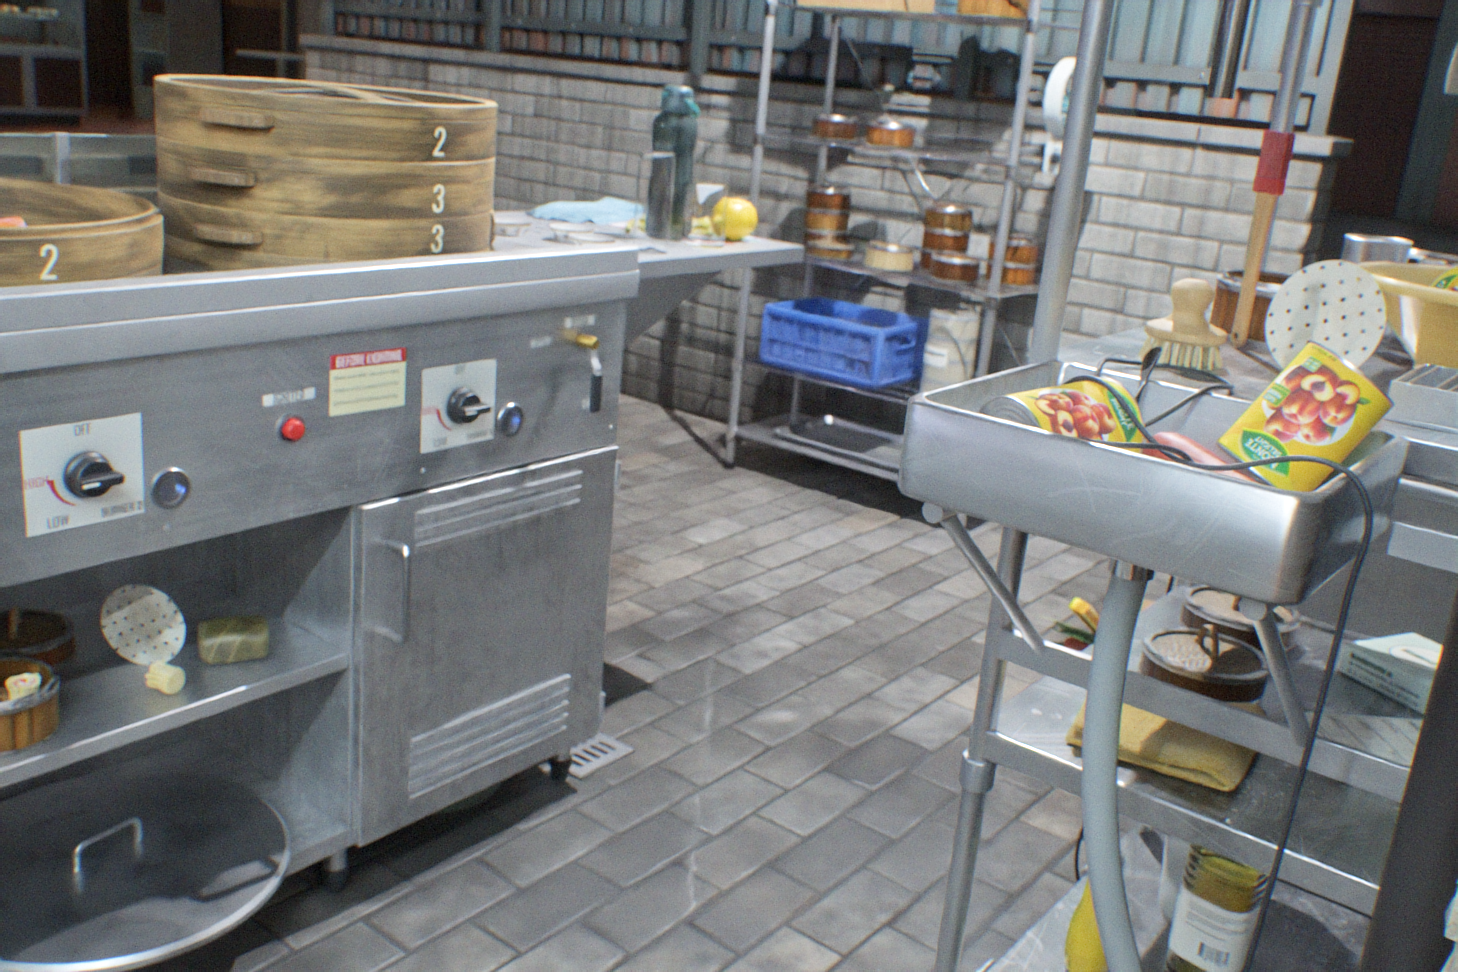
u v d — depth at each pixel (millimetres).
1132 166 3560
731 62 4416
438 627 1887
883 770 2397
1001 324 3870
